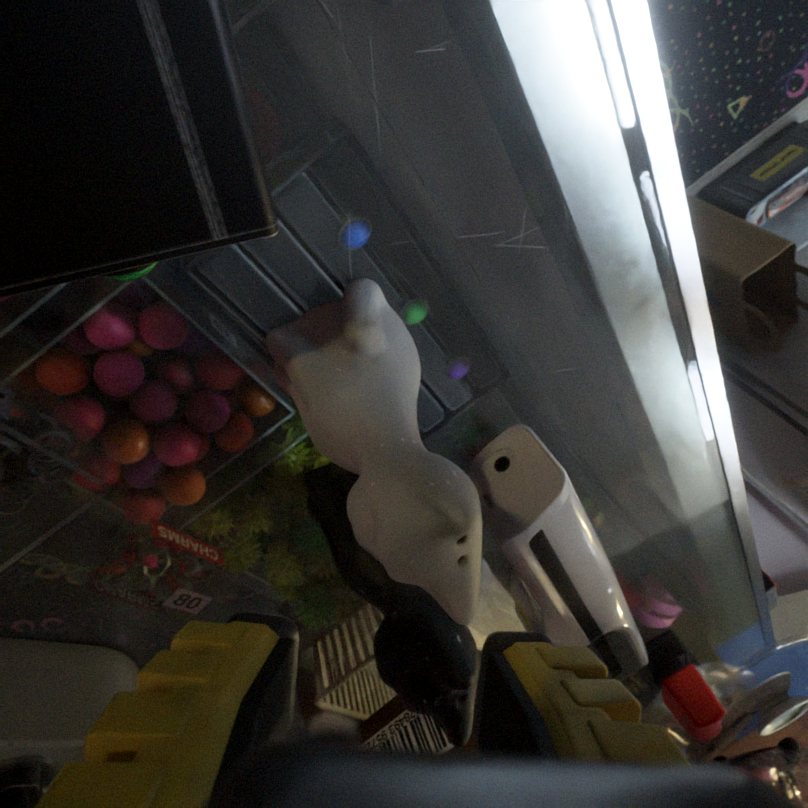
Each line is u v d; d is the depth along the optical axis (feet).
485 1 0.550
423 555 0.430
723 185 4.690
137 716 0.247
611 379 1.099
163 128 0.382
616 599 0.990
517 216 1.074
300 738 8.344
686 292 0.858
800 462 3.662
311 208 0.979
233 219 0.432
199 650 0.315
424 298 1.164
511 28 0.571
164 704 0.256
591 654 0.340
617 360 0.973
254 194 0.427
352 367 0.569
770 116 4.627
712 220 4.487
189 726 0.246
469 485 0.430
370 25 1.099
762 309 4.821
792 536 3.108
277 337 0.634
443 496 0.405
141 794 0.205
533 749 0.265
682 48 4.012
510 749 0.299
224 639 0.318
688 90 4.226
